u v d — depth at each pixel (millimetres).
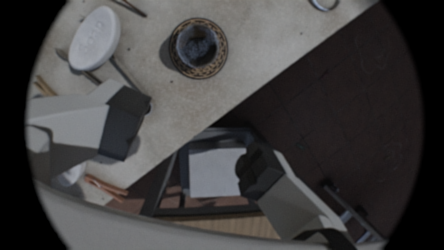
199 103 294
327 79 1145
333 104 1204
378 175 1476
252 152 73
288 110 1176
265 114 1165
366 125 1293
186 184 1075
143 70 268
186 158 1025
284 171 65
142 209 386
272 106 1154
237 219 376
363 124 1286
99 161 302
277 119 1185
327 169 1364
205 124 306
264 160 64
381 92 1227
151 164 315
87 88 264
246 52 279
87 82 262
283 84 1120
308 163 1321
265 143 801
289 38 280
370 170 1440
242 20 264
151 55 263
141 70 268
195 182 963
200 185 972
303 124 1220
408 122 1354
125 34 250
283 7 265
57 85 255
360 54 1120
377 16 1051
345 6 273
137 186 1208
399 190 1611
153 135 300
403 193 1647
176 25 255
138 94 53
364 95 1215
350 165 1386
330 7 271
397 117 1317
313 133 1251
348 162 1374
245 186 68
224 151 929
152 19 249
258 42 277
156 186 472
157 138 303
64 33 234
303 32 279
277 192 65
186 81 281
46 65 243
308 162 1319
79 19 232
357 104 1229
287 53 287
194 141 1000
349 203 1523
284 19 270
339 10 274
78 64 207
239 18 263
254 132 948
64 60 246
